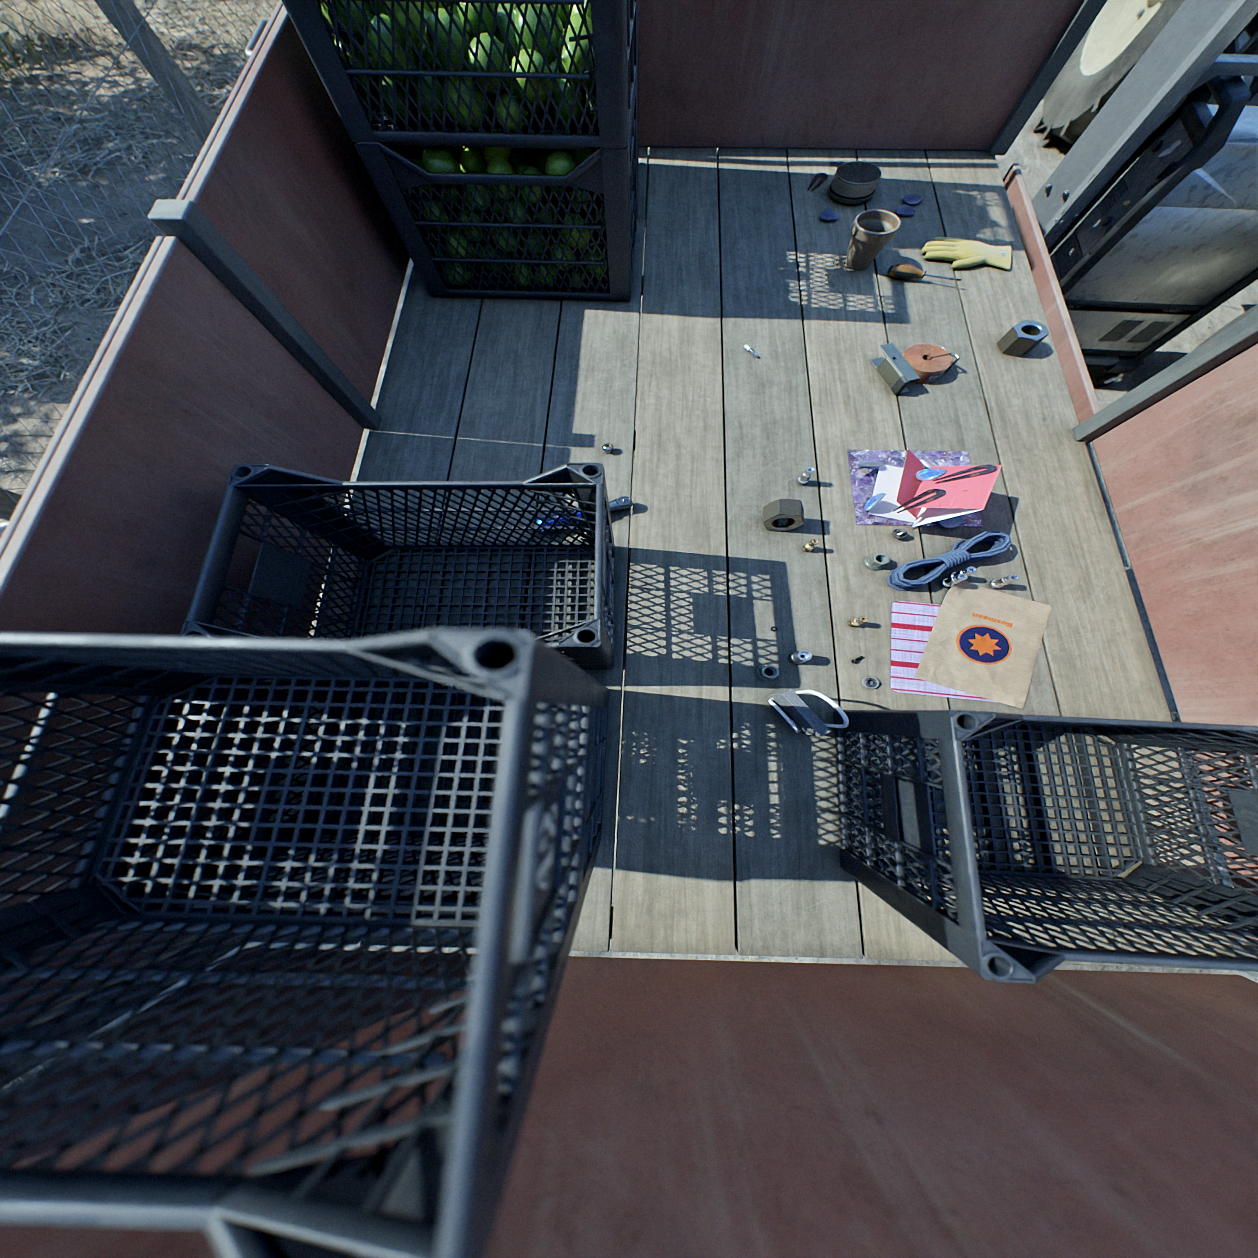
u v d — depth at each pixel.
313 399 0.799
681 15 0.997
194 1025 0.283
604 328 1.036
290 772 0.458
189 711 0.478
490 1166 0.174
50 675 0.368
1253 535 0.679
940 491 0.803
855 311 1.050
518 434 0.948
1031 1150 0.379
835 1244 0.309
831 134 1.196
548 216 0.882
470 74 0.684
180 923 0.410
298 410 0.766
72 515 0.468
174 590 0.574
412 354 1.014
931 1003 0.570
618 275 0.992
